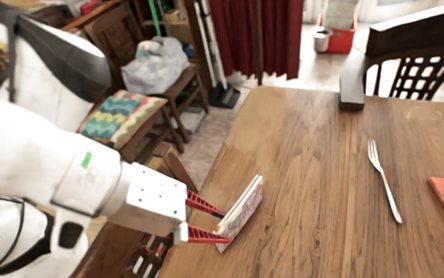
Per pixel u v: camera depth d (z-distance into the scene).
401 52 0.746
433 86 0.806
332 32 2.015
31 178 0.218
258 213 0.492
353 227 0.441
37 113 0.265
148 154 1.355
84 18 1.349
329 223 0.454
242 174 0.565
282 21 1.541
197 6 1.514
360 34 2.454
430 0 2.359
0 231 0.428
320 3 2.679
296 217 0.473
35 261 0.497
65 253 0.242
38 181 0.221
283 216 0.478
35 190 0.224
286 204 0.496
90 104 0.310
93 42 1.327
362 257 0.401
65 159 0.232
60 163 0.229
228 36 1.821
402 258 0.392
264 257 0.431
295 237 0.447
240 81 2.133
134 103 1.298
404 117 0.606
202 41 1.853
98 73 0.287
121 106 1.298
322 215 0.467
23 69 0.256
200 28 1.791
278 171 0.555
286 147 0.601
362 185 0.496
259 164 0.577
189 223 0.501
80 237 0.250
